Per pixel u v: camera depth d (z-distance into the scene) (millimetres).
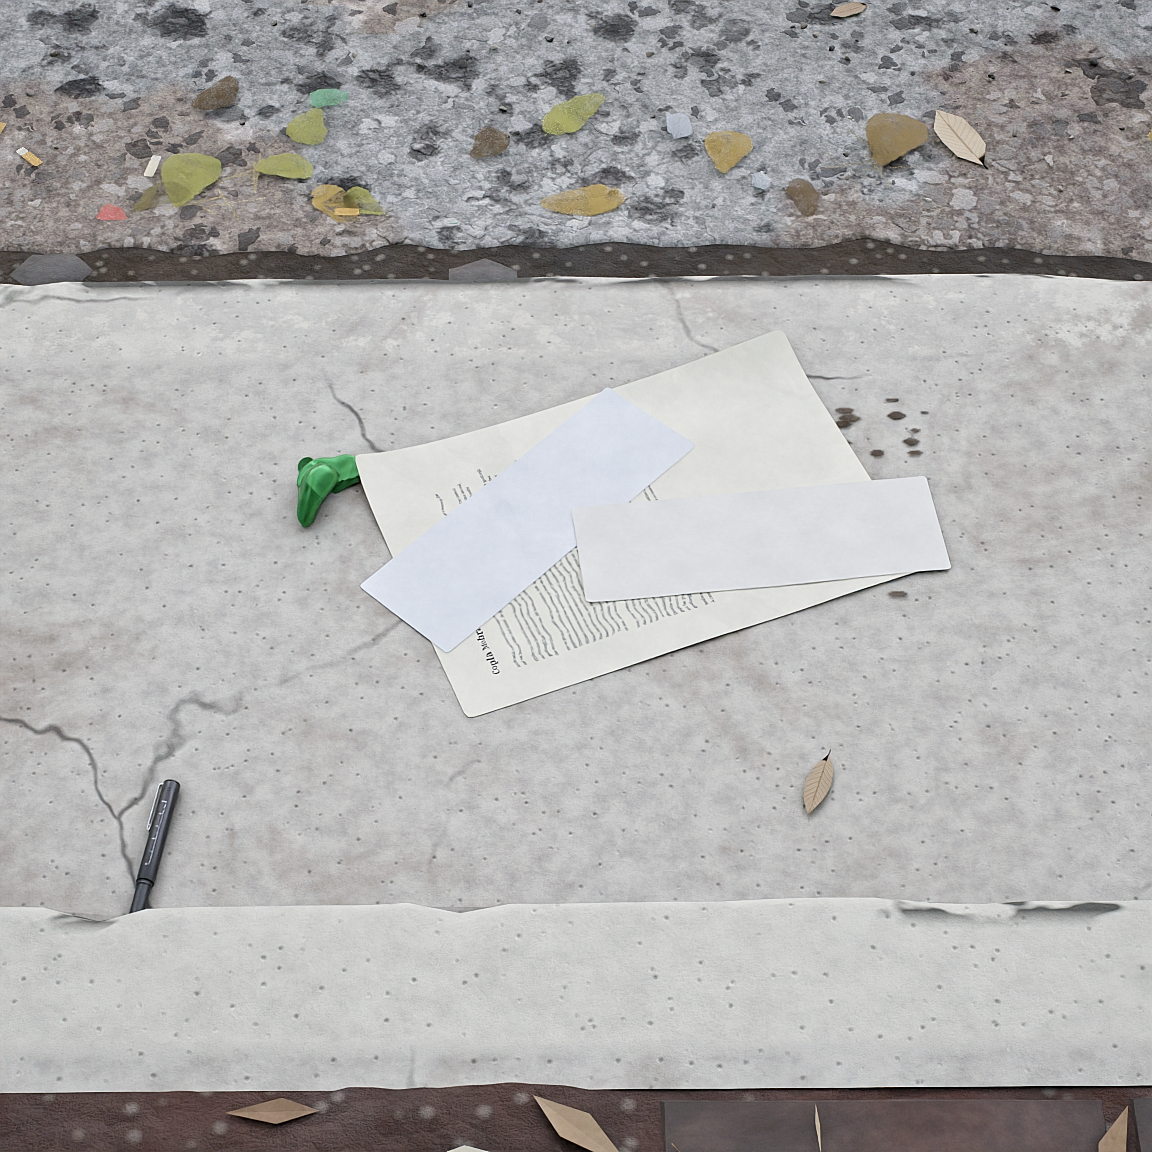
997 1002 1139
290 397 1638
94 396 1641
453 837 1423
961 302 1688
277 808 1436
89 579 1544
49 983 1149
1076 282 1699
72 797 1443
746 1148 1094
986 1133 1098
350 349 1665
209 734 1469
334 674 1496
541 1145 1095
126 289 1703
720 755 1458
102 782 1449
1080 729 1467
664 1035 1129
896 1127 1100
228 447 1612
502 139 2091
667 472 1592
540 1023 1134
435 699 1484
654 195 2053
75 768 1455
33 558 1555
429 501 1579
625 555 1548
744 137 2090
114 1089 1114
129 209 2044
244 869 1411
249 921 1169
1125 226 2017
